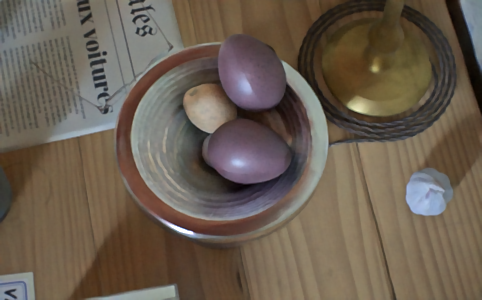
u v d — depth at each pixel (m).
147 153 1.011
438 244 1.152
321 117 1.019
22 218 1.155
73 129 1.197
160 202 0.983
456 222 1.162
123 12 1.256
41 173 1.176
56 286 1.126
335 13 1.256
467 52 1.289
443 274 1.139
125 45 1.239
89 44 1.239
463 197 1.174
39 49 1.236
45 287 1.126
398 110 1.205
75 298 1.122
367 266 1.141
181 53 1.043
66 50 1.236
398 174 1.183
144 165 1.002
